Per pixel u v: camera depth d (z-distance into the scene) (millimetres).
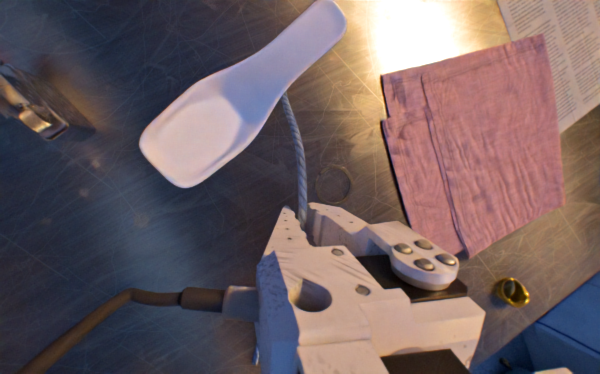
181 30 192
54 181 180
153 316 204
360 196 239
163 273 203
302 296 93
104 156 186
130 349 202
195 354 214
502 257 288
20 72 142
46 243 182
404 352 78
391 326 82
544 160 285
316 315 77
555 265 310
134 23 184
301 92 217
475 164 262
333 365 65
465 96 252
